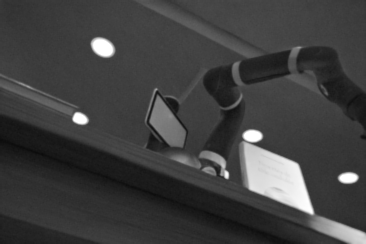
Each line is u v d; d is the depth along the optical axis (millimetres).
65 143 338
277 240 440
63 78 3488
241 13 2548
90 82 3468
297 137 3629
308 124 3431
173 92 3381
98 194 368
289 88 2810
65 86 3587
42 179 350
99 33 2931
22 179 341
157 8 2449
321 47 995
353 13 2400
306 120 3388
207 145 1212
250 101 3301
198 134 3885
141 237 363
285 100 2931
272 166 704
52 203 341
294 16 2495
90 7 2492
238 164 4259
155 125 1077
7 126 330
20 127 328
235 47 2623
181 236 384
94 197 364
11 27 3044
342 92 995
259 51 2746
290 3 2419
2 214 317
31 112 329
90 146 338
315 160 3914
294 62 1013
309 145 3706
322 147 3696
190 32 2523
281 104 2979
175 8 2550
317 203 4735
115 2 2422
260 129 3624
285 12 2481
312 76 2906
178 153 995
